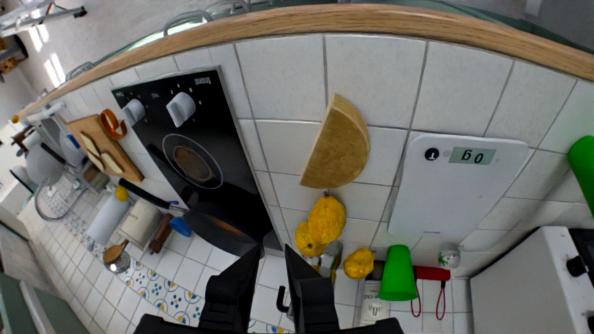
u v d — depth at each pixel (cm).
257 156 32.4
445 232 30.7
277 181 35.5
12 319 19.7
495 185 21.0
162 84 26.1
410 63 17.2
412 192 26.3
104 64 26.5
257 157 32.5
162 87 26.5
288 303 52.4
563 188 18.2
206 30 19.8
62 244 69.1
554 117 13.6
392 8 15.1
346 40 17.6
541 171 18.4
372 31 16.3
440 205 26.5
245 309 12.9
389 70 18.3
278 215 43.9
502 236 30.1
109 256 47.8
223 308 9.8
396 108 20.9
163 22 106.5
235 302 10.1
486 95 16.1
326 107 23.4
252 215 46.1
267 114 26.2
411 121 21.4
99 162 51.8
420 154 21.8
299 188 35.2
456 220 27.8
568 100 11.7
